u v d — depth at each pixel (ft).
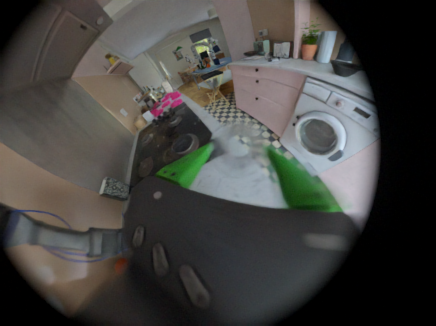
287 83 1.204
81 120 1.137
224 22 2.145
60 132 0.725
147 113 2.432
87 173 0.966
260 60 1.707
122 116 2.461
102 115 1.703
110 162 1.470
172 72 13.578
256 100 2.875
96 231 0.450
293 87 1.102
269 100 2.216
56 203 0.416
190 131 1.358
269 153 0.222
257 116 3.362
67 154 0.765
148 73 4.907
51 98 0.592
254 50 2.173
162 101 3.338
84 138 1.117
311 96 0.713
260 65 1.621
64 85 0.819
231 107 5.190
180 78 14.670
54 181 0.491
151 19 3.354
